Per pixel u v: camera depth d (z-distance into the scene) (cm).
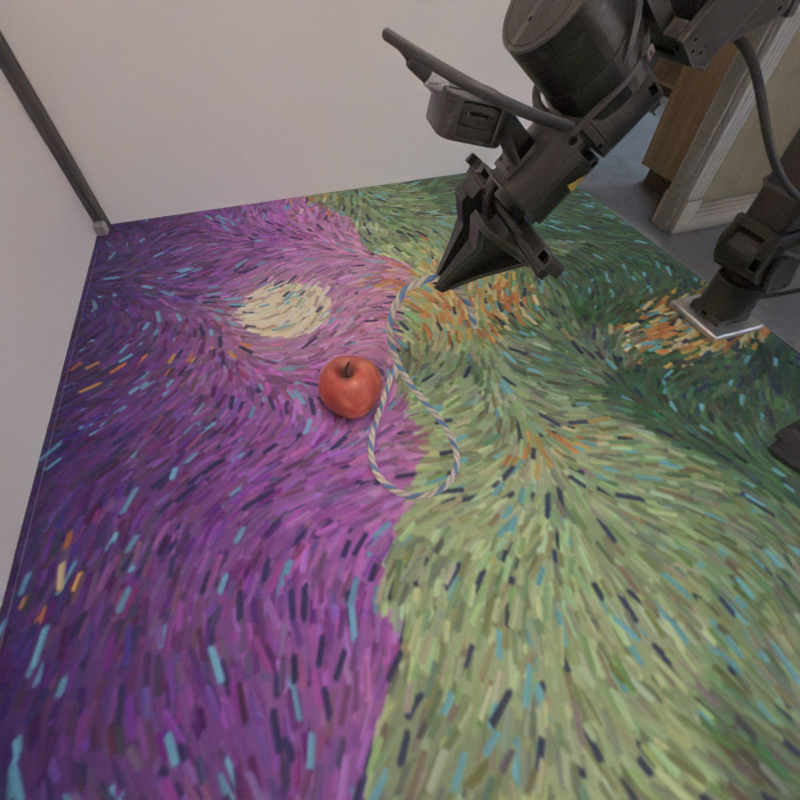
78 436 46.4
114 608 35.3
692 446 45.8
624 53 23.9
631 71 24.8
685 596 36.0
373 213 78.7
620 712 30.9
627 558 38.1
